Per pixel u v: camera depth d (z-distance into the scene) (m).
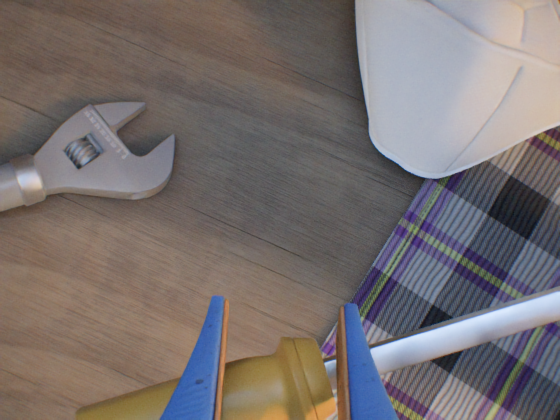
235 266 0.573
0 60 0.591
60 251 0.570
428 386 0.561
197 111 0.591
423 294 0.572
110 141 0.571
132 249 0.572
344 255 0.578
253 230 0.578
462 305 0.572
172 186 0.581
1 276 0.565
